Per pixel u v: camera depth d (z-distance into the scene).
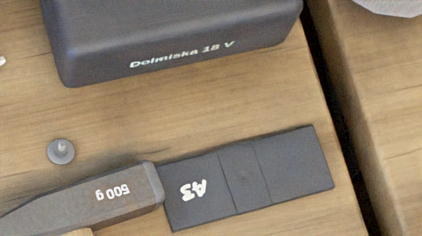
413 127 0.753
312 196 0.739
